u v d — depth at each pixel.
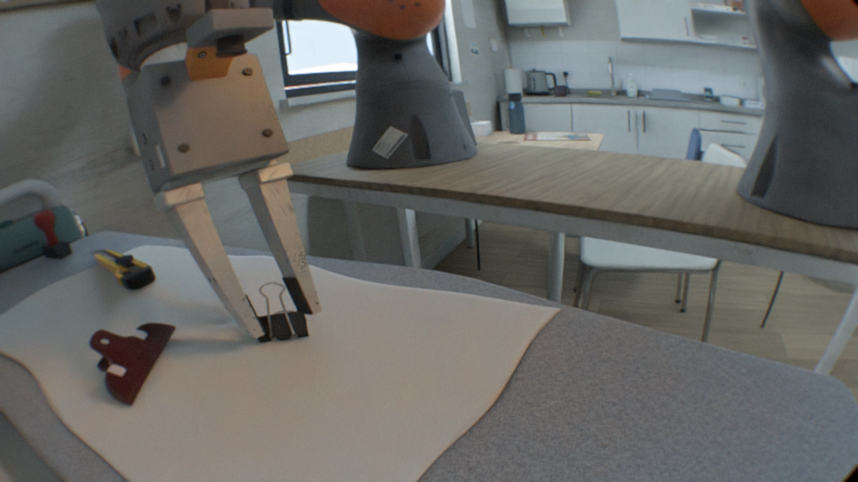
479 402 0.211
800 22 0.319
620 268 1.174
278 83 1.167
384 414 0.209
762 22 0.380
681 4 2.160
